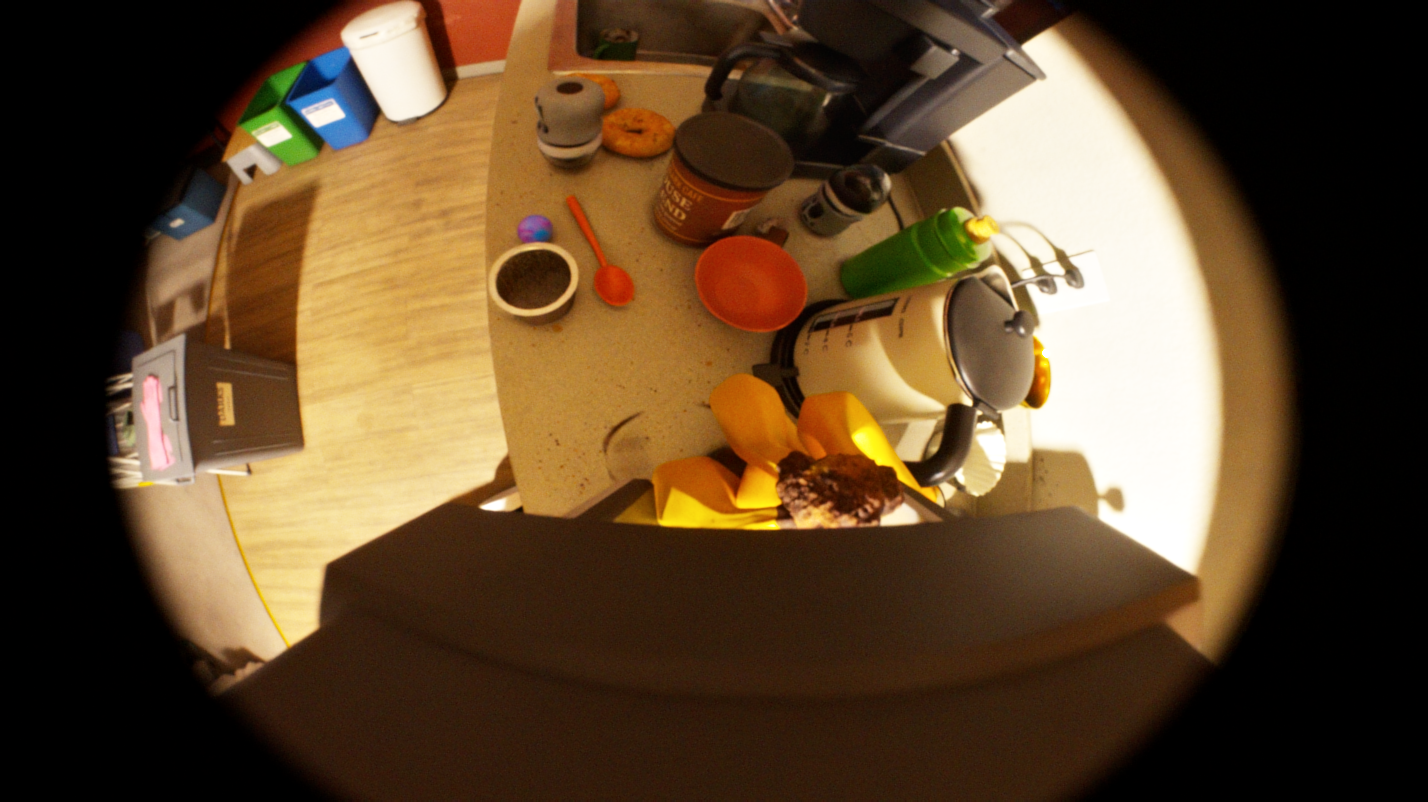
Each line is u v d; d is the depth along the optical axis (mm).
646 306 376
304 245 892
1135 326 248
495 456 1147
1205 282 151
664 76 379
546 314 313
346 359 986
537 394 347
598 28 446
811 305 401
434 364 1089
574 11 331
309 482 927
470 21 692
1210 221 120
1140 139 147
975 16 129
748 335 405
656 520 107
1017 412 422
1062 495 372
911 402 272
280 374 819
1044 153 270
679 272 385
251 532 807
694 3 407
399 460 1048
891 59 251
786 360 401
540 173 341
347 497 978
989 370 214
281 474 884
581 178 354
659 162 378
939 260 300
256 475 839
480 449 1133
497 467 1148
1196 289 164
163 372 347
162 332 600
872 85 298
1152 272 209
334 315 963
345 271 967
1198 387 184
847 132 378
